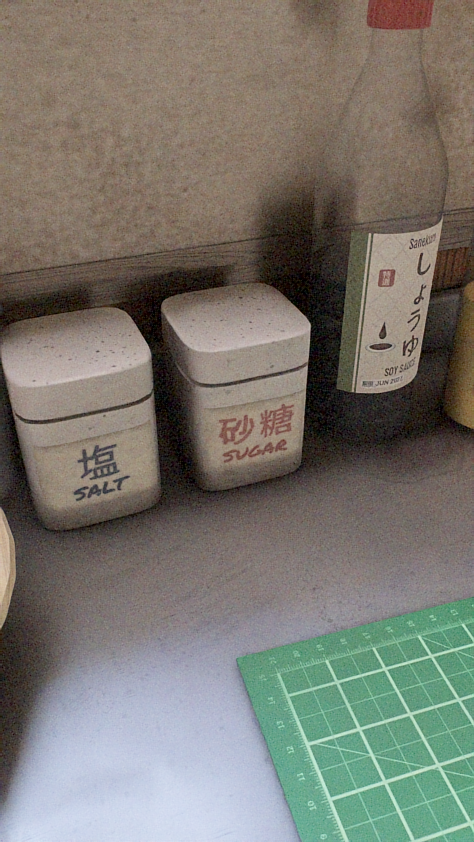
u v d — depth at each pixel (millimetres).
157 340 532
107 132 438
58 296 481
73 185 448
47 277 472
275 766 310
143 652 363
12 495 462
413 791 301
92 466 413
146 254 489
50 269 470
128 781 309
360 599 391
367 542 427
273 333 419
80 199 454
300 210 514
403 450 500
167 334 443
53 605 388
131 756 318
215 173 477
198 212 487
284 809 299
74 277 478
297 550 422
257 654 357
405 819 292
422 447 503
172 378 457
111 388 390
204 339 413
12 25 390
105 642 368
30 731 328
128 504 440
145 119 442
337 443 507
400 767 310
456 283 608
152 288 503
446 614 377
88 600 391
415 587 398
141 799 303
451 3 472
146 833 292
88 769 314
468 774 307
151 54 423
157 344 522
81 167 444
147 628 376
